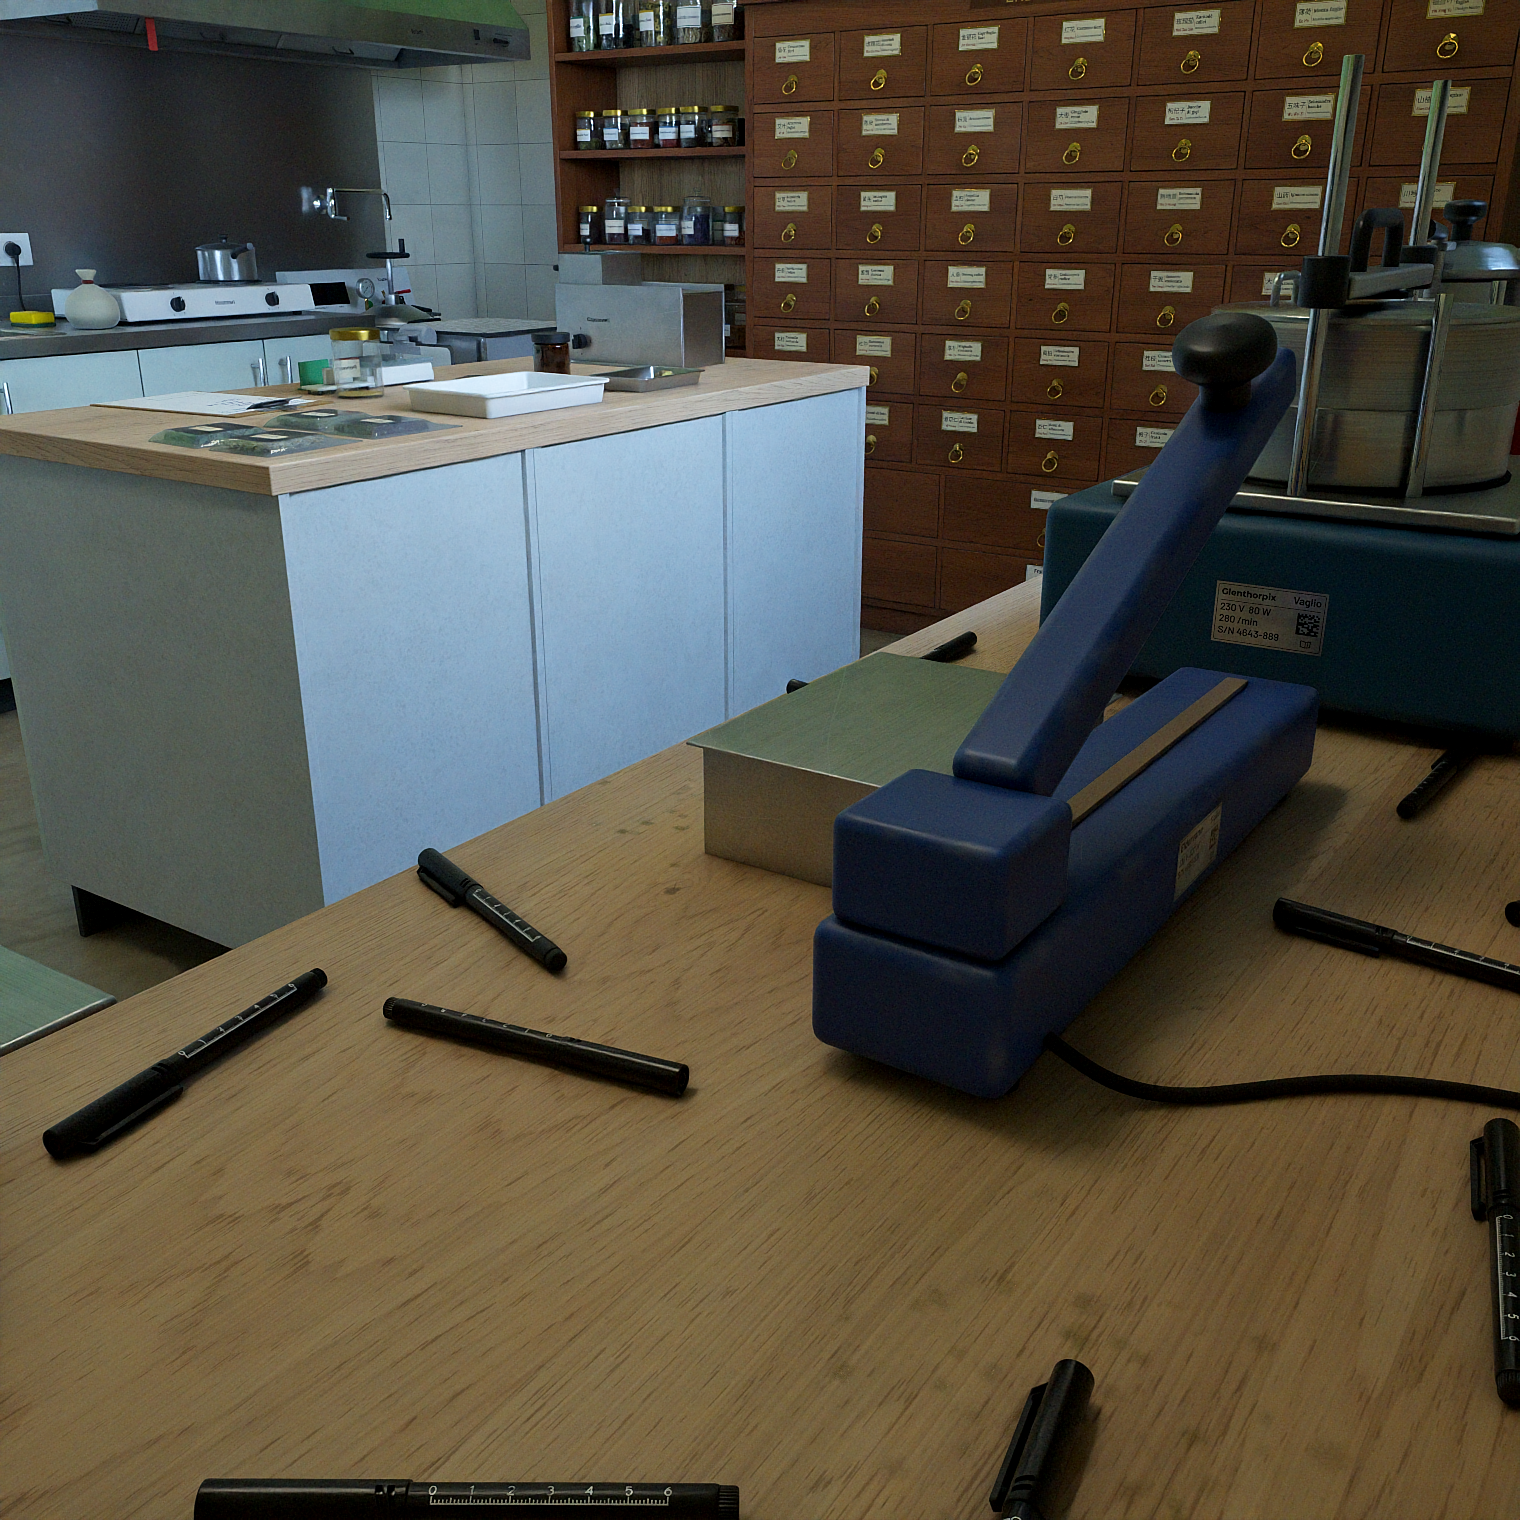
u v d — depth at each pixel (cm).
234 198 467.5
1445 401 93.7
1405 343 92.4
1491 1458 40.7
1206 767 72.7
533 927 70.4
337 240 502.4
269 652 209.1
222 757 222.9
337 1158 53.4
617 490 257.8
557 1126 55.2
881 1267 47.9
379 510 214.5
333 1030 61.7
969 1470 40.2
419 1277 47.5
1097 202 375.8
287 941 69.2
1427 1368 43.8
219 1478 38.8
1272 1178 52.2
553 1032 61.5
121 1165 53.1
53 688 243.7
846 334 425.9
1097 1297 46.6
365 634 216.8
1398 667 92.3
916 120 396.1
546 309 542.9
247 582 207.3
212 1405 42.5
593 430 247.7
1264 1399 42.6
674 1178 52.2
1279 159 349.6
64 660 239.4
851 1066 59.0
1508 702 89.4
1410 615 91.1
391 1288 47.0
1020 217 388.1
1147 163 366.3
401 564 219.9
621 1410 42.2
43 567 234.9
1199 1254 48.5
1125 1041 60.7
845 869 55.9
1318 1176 52.3
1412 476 93.9
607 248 481.1
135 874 246.3
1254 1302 46.4
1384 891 74.0
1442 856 77.9
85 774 246.0
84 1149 53.6
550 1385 43.1
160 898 244.1
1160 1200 51.1
